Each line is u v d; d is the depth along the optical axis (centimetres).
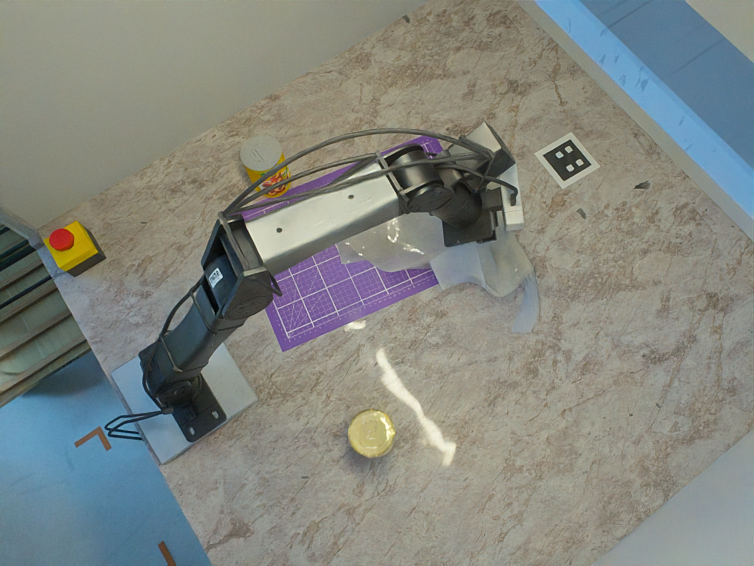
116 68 88.6
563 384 97.2
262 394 97.2
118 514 170.6
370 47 119.0
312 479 92.9
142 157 108.3
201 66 98.7
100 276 104.0
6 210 97.8
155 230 106.7
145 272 104.2
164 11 85.6
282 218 62.3
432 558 89.1
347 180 62.5
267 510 91.5
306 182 109.5
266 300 68.2
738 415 95.3
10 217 97.8
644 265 103.6
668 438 94.3
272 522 90.9
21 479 173.9
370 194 62.6
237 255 62.2
